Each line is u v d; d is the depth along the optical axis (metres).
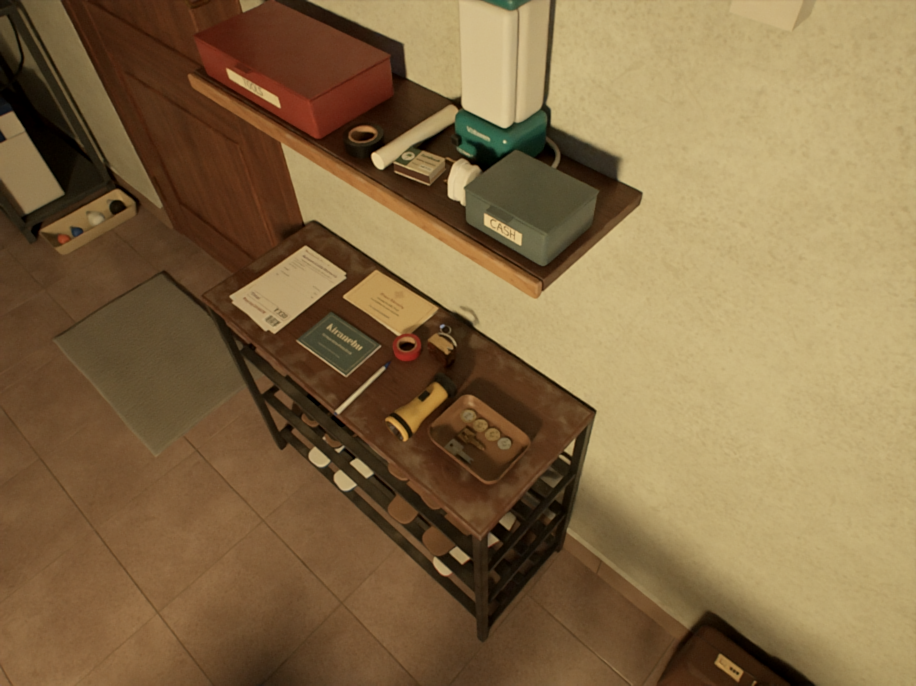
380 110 0.887
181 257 2.295
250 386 1.558
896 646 0.950
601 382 1.064
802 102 0.577
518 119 0.745
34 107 2.749
